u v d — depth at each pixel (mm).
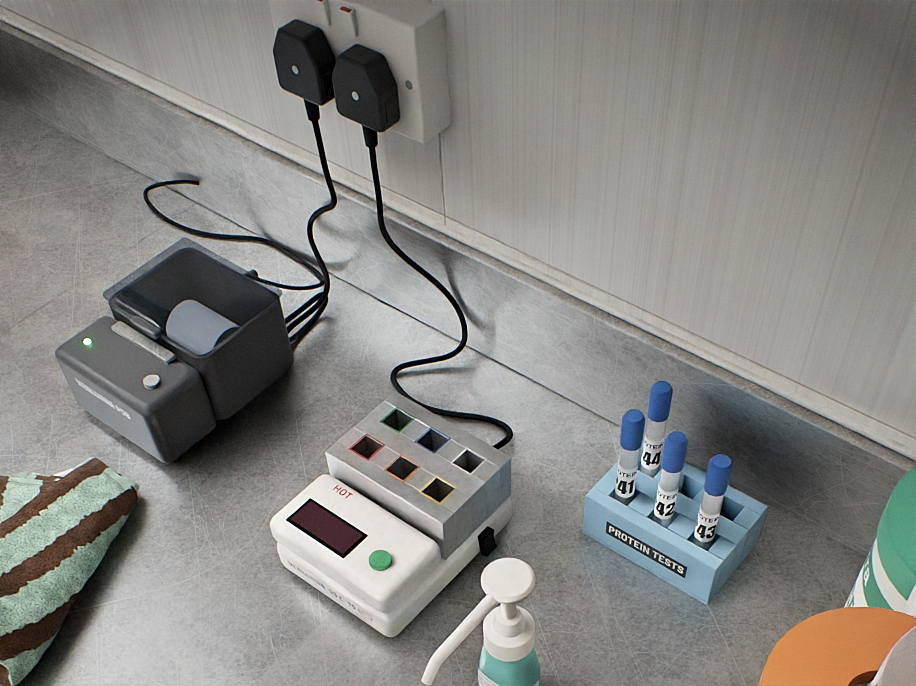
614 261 774
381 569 723
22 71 1121
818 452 751
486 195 814
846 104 582
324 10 742
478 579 793
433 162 828
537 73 704
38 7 1044
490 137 771
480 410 893
